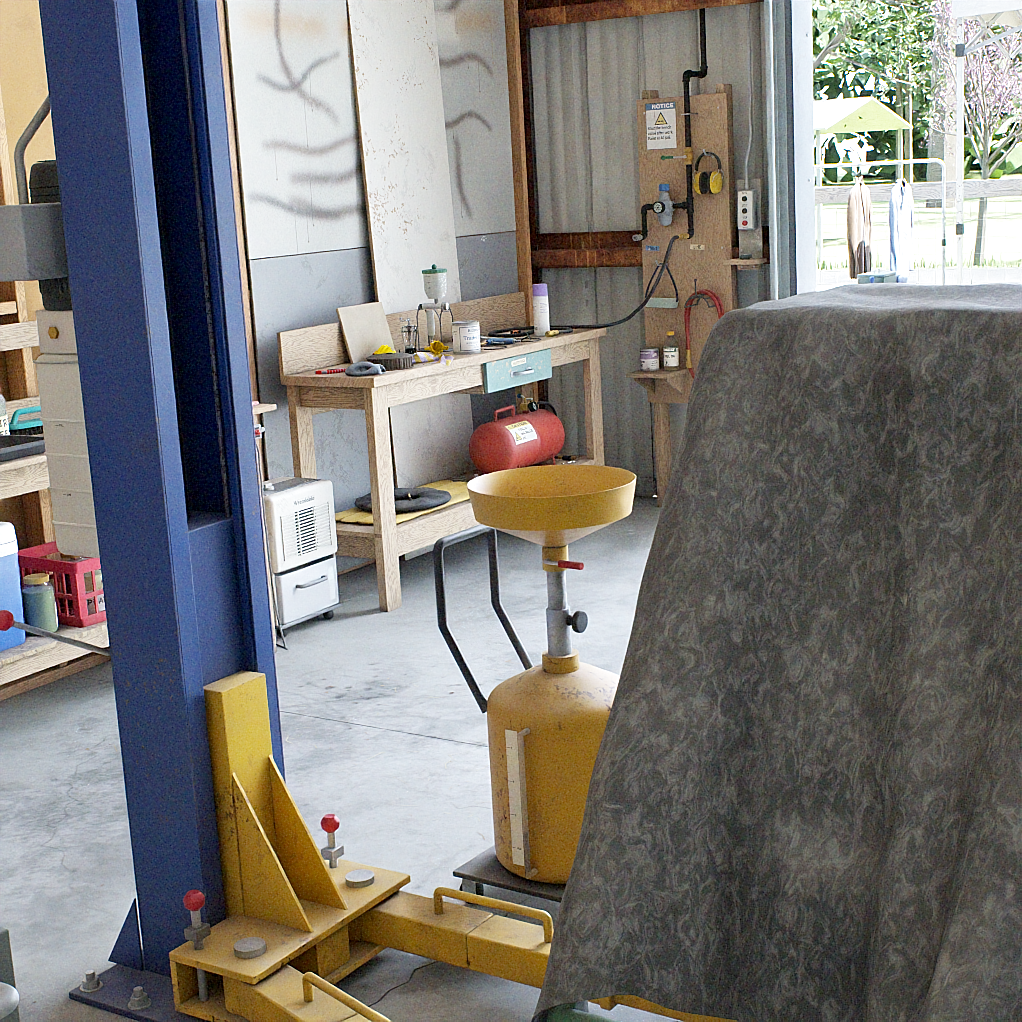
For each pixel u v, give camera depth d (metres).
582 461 7.208
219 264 3.094
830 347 2.225
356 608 6.099
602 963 1.945
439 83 6.923
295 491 5.712
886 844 1.966
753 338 2.315
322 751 4.580
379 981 3.244
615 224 7.636
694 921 1.984
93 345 3.023
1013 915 1.752
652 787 2.038
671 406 7.679
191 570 3.079
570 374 7.939
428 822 4.032
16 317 5.166
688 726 2.067
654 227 7.300
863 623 2.111
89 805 4.270
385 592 6.000
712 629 2.120
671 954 1.974
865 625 2.108
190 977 3.120
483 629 5.721
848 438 2.183
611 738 2.090
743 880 2.030
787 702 2.099
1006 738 1.860
